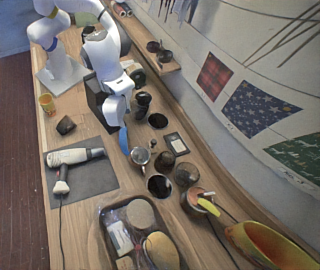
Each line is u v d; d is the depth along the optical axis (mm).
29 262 1426
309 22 447
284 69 479
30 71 2846
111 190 815
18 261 1440
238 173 701
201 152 845
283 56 475
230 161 716
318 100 462
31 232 1541
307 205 585
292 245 593
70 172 888
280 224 651
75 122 1061
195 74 753
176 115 986
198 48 696
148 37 999
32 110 2362
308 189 540
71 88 1231
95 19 1767
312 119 477
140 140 943
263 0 489
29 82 2695
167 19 839
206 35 641
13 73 2873
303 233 632
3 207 1693
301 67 462
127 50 656
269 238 628
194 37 701
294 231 647
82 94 1185
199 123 842
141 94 1071
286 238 593
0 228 1590
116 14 1173
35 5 901
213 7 591
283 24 468
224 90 627
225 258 659
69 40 1584
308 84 462
